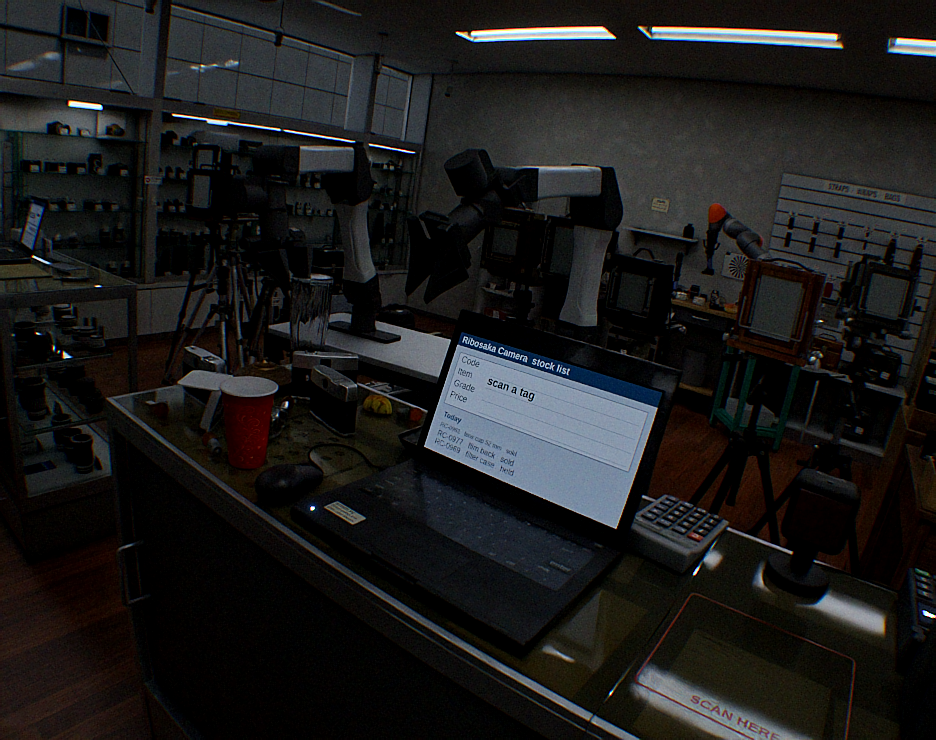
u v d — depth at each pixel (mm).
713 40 3434
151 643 1079
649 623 586
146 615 1063
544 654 527
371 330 1515
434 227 917
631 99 4824
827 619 609
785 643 565
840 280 4078
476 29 4130
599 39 3914
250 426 763
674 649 548
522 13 3608
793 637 575
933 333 3528
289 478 712
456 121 5916
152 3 3048
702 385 4608
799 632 584
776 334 1644
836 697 490
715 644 559
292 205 5248
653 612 604
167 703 1065
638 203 4965
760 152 4287
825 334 4040
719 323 4223
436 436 839
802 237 4195
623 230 5090
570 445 735
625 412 706
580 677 502
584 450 725
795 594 655
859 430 3911
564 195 1069
